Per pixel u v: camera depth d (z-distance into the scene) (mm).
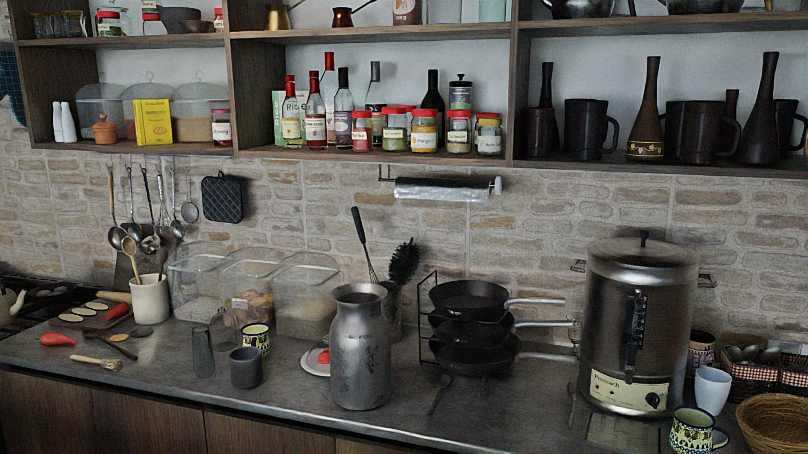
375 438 1499
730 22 1232
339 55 1828
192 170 2125
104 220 2322
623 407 1416
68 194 2348
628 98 1593
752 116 1305
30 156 2373
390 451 1427
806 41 1434
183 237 2122
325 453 1494
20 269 2549
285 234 2072
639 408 1404
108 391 1700
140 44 1807
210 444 1618
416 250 1921
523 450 1307
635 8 1535
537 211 1761
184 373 1663
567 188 1714
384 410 1469
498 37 1607
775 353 1435
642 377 1382
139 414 1680
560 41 1613
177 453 1668
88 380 1793
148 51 2050
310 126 1634
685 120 1344
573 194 1714
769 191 1552
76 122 2067
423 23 1721
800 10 1172
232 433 1581
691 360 1581
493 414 1449
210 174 2106
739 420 1295
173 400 1697
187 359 1748
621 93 1595
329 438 1478
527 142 1485
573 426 1397
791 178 1247
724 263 1627
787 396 1393
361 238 1797
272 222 2069
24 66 1864
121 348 1788
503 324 1726
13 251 2537
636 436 1335
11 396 1847
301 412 1465
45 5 1919
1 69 1854
